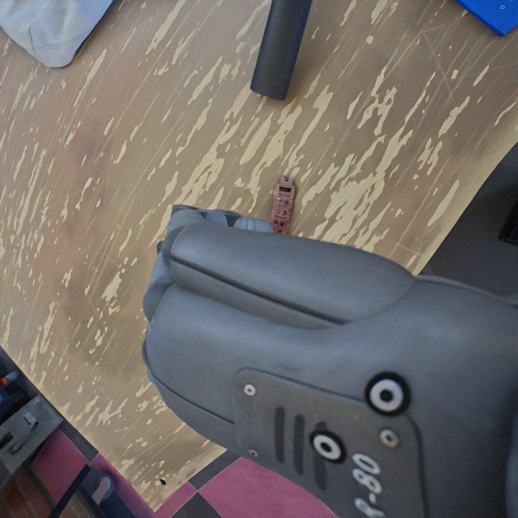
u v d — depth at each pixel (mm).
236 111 246
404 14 195
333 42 217
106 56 279
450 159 197
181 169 265
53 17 269
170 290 93
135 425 318
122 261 292
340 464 52
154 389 300
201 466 295
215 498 1252
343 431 51
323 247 72
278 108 236
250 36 236
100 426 339
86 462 1531
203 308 81
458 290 54
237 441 73
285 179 236
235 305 76
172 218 118
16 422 1416
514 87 178
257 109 241
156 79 265
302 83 228
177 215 119
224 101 248
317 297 64
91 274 307
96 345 318
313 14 218
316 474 56
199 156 259
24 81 320
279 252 74
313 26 220
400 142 209
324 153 228
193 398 80
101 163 290
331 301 62
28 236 335
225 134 250
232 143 249
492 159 186
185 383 81
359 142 219
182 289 90
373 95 212
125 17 270
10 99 330
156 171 272
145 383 302
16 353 379
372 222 221
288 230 242
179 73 258
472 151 190
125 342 303
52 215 318
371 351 52
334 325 61
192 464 298
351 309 59
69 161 303
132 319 296
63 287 324
